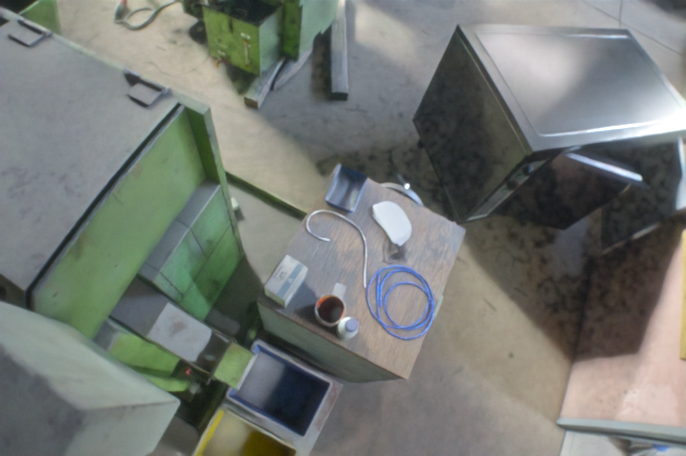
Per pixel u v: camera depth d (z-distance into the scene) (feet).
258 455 4.220
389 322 3.248
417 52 8.738
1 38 2.496
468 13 9.800
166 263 3.048
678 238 5.134
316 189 6.863
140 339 3.194
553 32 5.478
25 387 1.054
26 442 0.996
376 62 8.378
